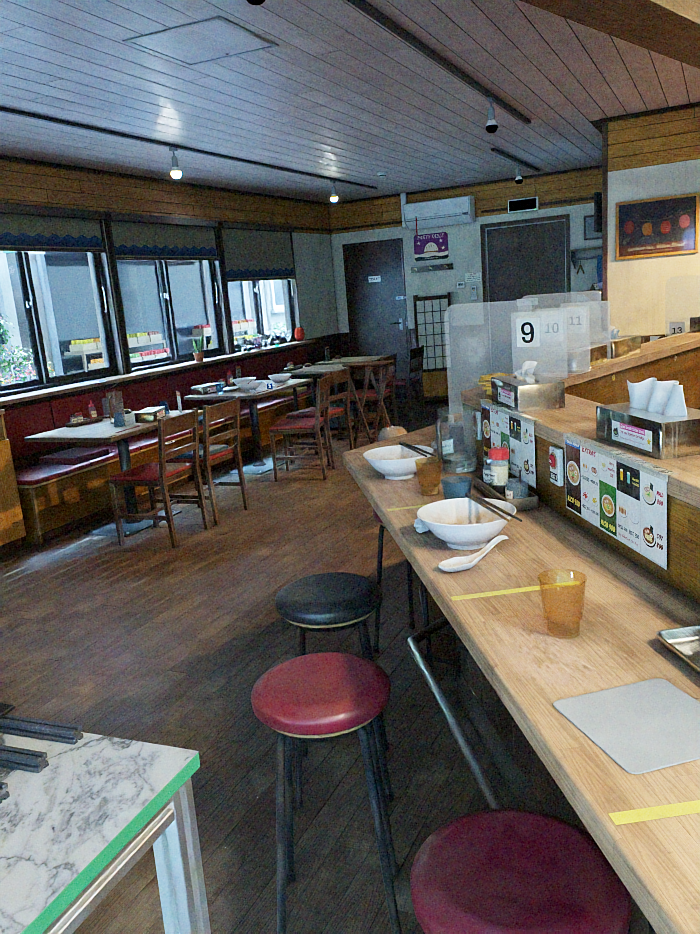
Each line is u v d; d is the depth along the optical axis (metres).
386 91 4.526
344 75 4.117
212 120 4.896
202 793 2.451
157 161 6.129
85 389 6.180
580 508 1.742
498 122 5.718
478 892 1.139
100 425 5.384
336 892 2.008
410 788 2.389
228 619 3.754
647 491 1.439
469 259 9.417
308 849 2.168
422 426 8.397
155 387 6.886
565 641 1.231
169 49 3.464
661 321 6.104
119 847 0.941
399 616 3.625
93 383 6.044
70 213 5.955
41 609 4.089
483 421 2.385
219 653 3.402
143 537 5.204
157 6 2.976
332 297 10.142
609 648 1.198
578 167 8.630
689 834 0.801
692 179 5.809
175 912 1.112
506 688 1.114
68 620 3.912
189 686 3.134
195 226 7.425
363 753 1.726
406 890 1.996
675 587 1.392
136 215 6.620
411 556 1.706
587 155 7.785
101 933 1.948
